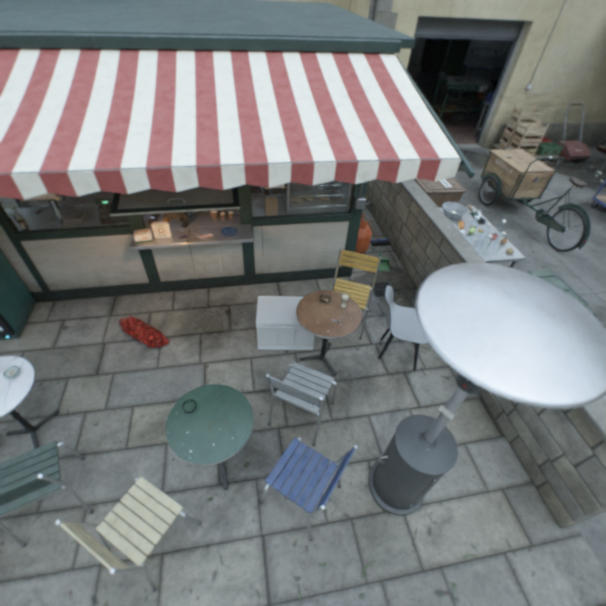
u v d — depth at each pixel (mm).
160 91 2289
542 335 1301
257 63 2556
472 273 1607
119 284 4199
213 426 2418
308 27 2995
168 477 2843
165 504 2308
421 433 2297
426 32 6765
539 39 6894
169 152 1945
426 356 3829
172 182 1920
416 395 3479
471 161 7721
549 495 2755
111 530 2190
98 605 2263
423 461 2194
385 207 5329
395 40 2752
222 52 2586
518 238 5583
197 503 2716
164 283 4290
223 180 1961
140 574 2387
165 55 2503
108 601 2279
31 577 2348
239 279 4448
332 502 2761
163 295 4337
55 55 2390
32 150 1873
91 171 1807
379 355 3757
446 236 3786
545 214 5321
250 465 2939
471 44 11067
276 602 2312
